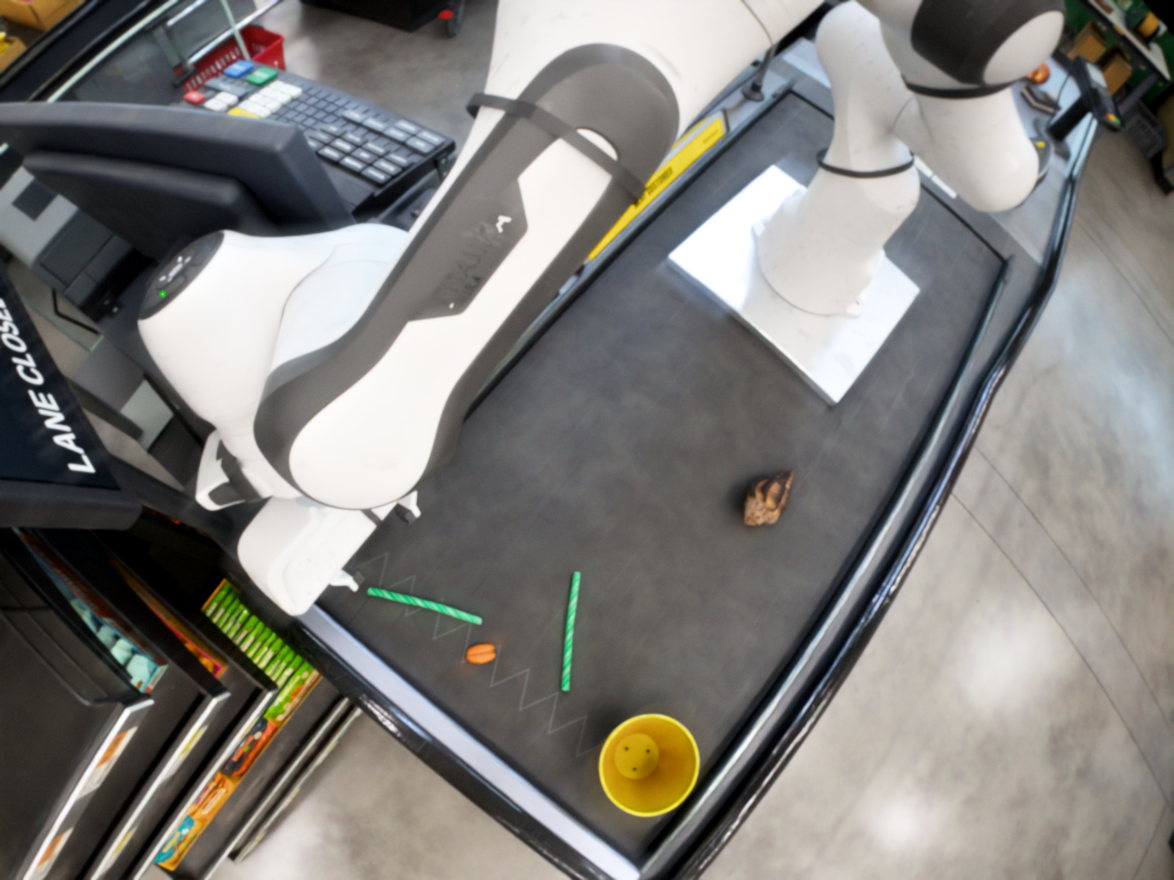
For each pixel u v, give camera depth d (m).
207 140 0.266
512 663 0.675
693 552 0.676
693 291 0.700
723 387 0.689
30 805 0.434
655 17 0.150
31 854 0.403
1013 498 1.509
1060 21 0.100
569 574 0.679
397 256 0.222
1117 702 1.439
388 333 0.233
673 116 0.174
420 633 0.681
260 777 1.207
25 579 0.433
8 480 0.246
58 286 0.554
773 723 0.660
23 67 0.803
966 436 0.650
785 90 0.696
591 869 0.634
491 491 0.689
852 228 0.517
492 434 0.694
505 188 0.190
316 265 0.295
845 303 0.648
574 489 0.686
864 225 0.504
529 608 0.678
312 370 0.249
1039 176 0.594
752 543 0.675
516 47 0.167
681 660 0.668
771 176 0.692
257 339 0.318
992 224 0.698
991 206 0.353
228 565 1.123
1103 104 0.500
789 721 0.645
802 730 0.633
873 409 0.681
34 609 0.409
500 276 0.218
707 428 0.686
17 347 0.317
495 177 0.186
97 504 0.304
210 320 0.293
